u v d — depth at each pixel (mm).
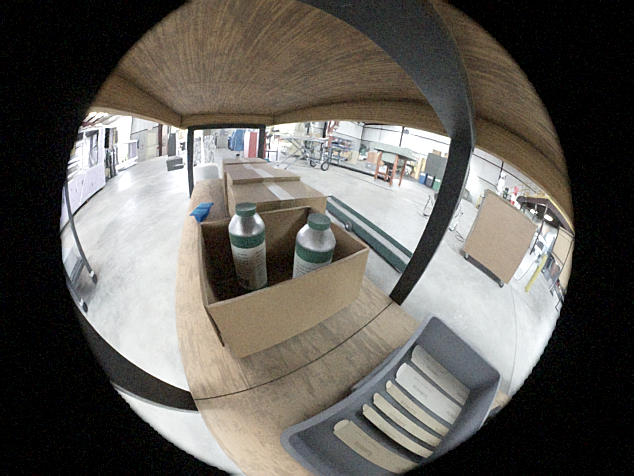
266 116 1170
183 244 476
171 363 264
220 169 3004
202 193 936
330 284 269
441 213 293
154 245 751
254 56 218
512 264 699
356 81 343
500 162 6201
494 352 300
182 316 258
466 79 59
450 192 265
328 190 2458
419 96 298
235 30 99
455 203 260
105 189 1386
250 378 198
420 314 684
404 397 165
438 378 183
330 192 2377
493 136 187
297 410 156
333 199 1894
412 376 209
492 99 98
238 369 207
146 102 196
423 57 54
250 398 159
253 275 324
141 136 5316
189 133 852
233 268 396
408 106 379
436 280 941
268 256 453
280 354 261
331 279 265
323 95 540
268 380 204
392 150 3541
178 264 391
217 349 229
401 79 248
